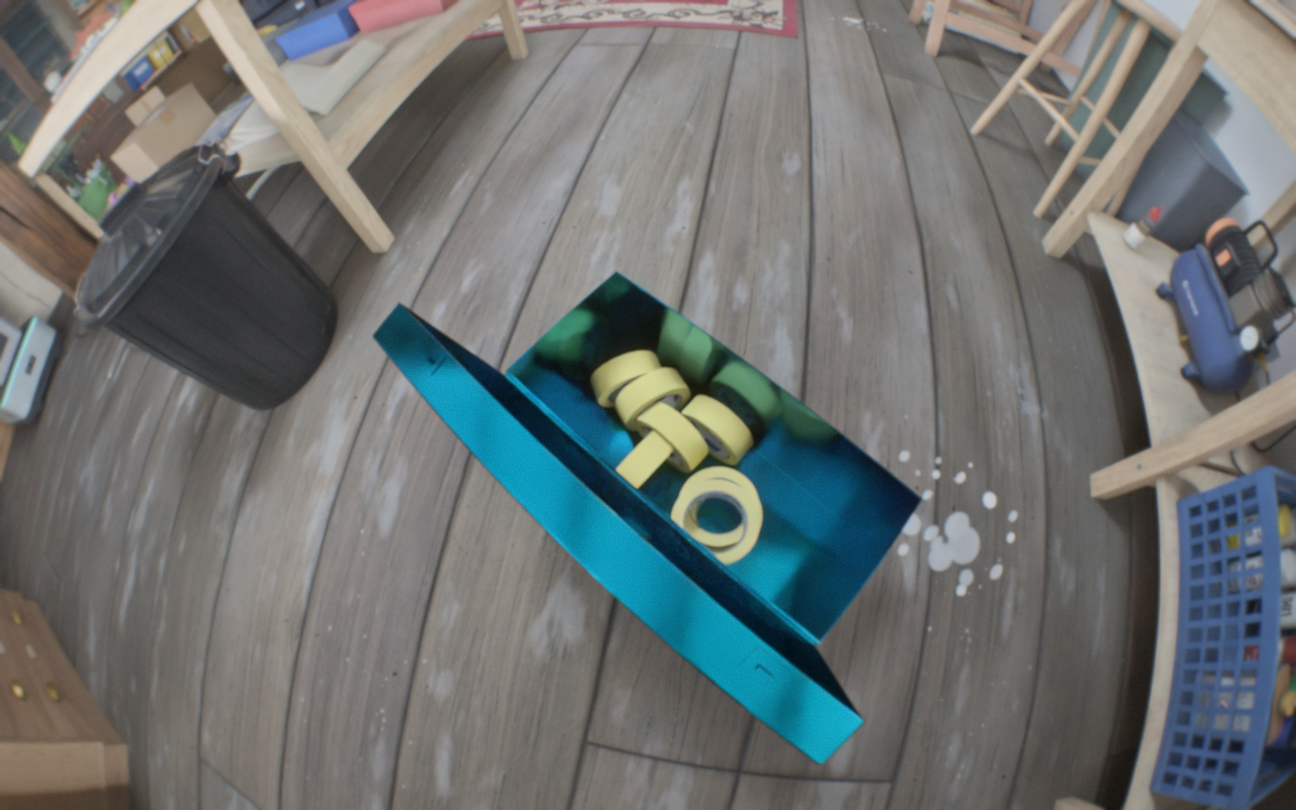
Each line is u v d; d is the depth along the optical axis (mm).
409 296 874
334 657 621
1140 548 564
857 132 978
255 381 716
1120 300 585
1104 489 583
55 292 1306
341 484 734
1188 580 371
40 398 956
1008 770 471
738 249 848
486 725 578
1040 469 648
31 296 1119
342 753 556
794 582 628
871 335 763
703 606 250
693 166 947
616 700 586
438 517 701
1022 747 485
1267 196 366
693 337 562
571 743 564
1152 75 503
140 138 673
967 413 698
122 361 960
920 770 500
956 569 608
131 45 290
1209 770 228
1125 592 541
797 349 762
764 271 825
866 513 574
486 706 589
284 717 577
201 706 576
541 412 502
